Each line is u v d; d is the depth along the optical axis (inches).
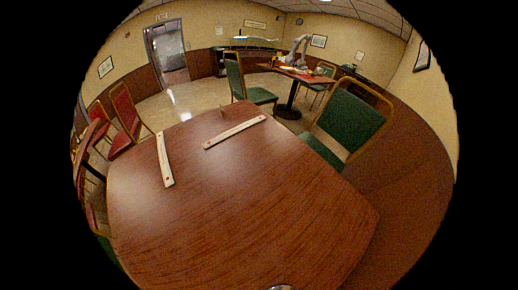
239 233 6.26
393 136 16.26
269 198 8.25
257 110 16.14
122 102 15.59
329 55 95.43
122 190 5.51
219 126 13.05
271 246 5.83
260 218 7.16
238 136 12.25
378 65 58.99
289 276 4.25
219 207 7.30
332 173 10.26
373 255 3.79
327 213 7.58
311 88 64.77
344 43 72.08
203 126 12.81
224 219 6.77
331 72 59.84
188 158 9.65
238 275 4.12
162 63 141.80
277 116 64.90
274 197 8.34
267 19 87.46
